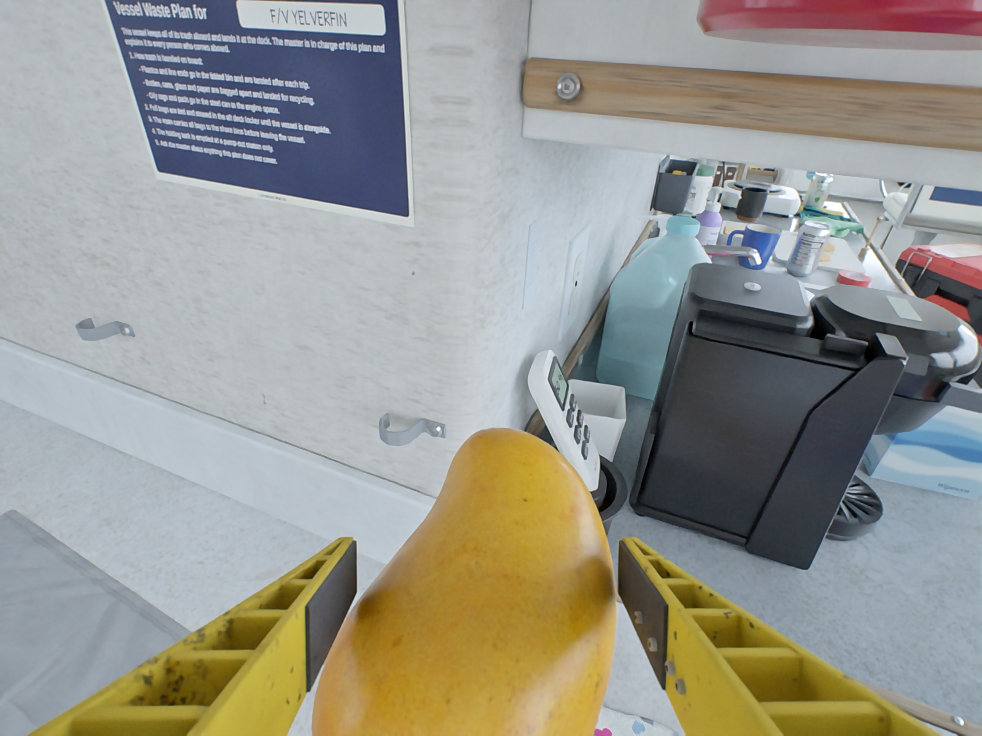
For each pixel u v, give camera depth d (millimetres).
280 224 350
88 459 591
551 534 134
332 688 118
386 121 281
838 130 238
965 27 132
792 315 437
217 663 83
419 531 145
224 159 339
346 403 417
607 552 145
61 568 471
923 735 67
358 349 380
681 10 247
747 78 242
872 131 233
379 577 138
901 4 130
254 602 102
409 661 112
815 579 504
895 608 481
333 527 495
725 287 483
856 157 248
